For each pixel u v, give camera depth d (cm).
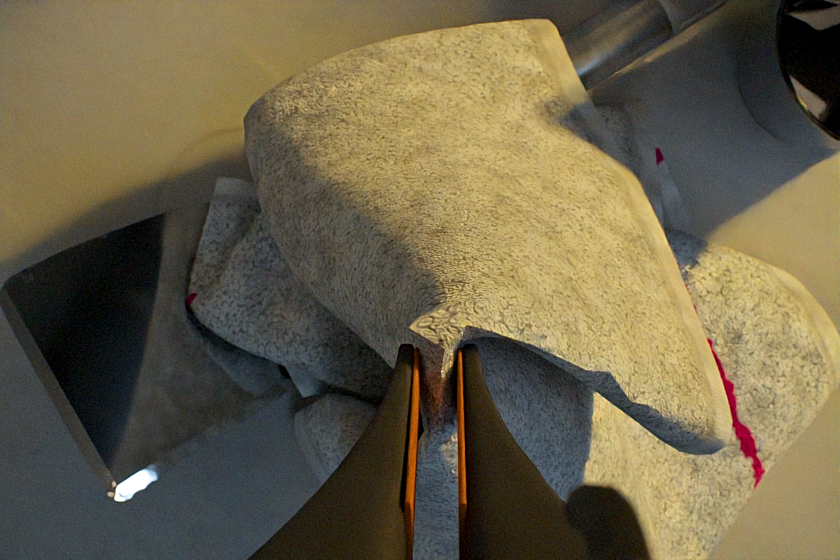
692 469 48.0
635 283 36.9
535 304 32.0
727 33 49.6
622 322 34.6
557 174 40.3
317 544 22.9
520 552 22.6
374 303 34.6
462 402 28.6
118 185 50.8
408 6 50.0
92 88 50.7
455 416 31.1
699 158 49.9
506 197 37.0
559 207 38.0
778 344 47.4
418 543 50.0
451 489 33.8
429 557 50.1
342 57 45.8
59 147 50.8
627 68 49.8
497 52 45.6
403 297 33.0
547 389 37.2
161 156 50.7
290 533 23.3
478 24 46.4
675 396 34.5
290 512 51.2
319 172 40.5
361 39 50.2
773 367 47.5
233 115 50.5
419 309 31.8
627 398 33.5
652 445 47.4
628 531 9.2
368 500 24.4
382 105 43.1
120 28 50.5
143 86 50.6
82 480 51.5
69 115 50.8
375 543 23.0
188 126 50.6
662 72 49.8
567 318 32.6
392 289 33.7
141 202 50.8
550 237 35.6
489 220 35.1
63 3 50.5
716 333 47.0
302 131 42.9
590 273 35.3
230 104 50.5
